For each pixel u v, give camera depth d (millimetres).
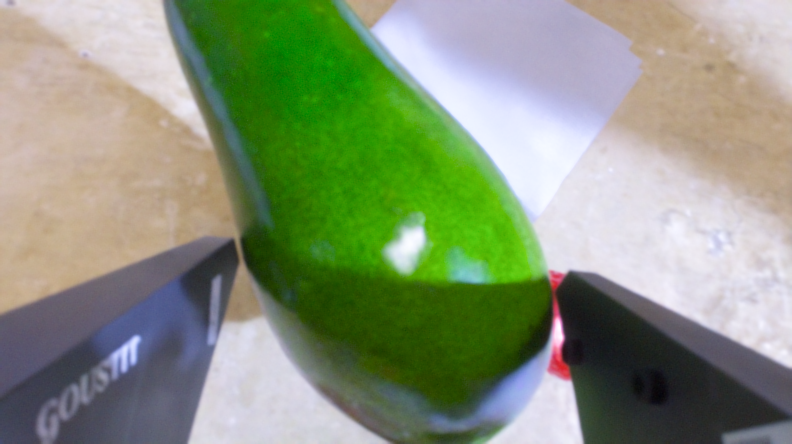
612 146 241
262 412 190
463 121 230
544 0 263
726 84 258
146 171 220
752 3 278
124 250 207
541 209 216
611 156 239
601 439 93
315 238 92
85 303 65
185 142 226
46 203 212
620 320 91
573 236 224
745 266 225
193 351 91
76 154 220
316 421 191
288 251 95
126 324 63
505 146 228
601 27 261
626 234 226
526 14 259
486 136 228
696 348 72
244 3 92
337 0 102
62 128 224
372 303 91
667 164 240
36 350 51
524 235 103
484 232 95
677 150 243
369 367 96
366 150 92
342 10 101
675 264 223
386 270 90
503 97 241
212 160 224
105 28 243
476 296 93
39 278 201
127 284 74
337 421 191
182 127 228
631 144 242
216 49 94
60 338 54
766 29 272
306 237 93
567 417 198
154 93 233
